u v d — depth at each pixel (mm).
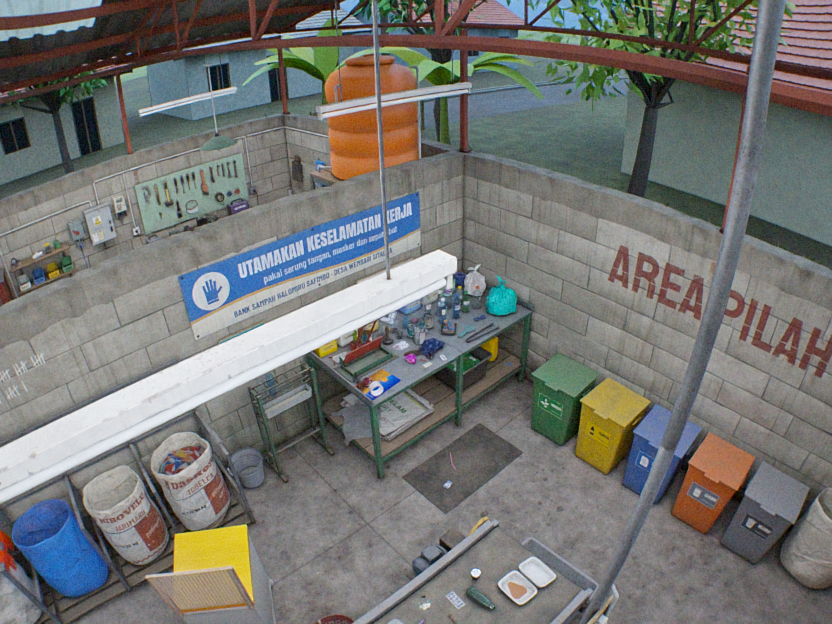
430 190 4441
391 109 4137
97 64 4934
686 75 974
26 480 622
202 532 2719
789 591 2800
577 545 3409
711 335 1073
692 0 2558
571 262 4104
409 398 4421
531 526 3589
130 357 3143
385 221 944
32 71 4233
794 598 2753
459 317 4541
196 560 2549
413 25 4416
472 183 4607
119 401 712
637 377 3991
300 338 882
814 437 2878
